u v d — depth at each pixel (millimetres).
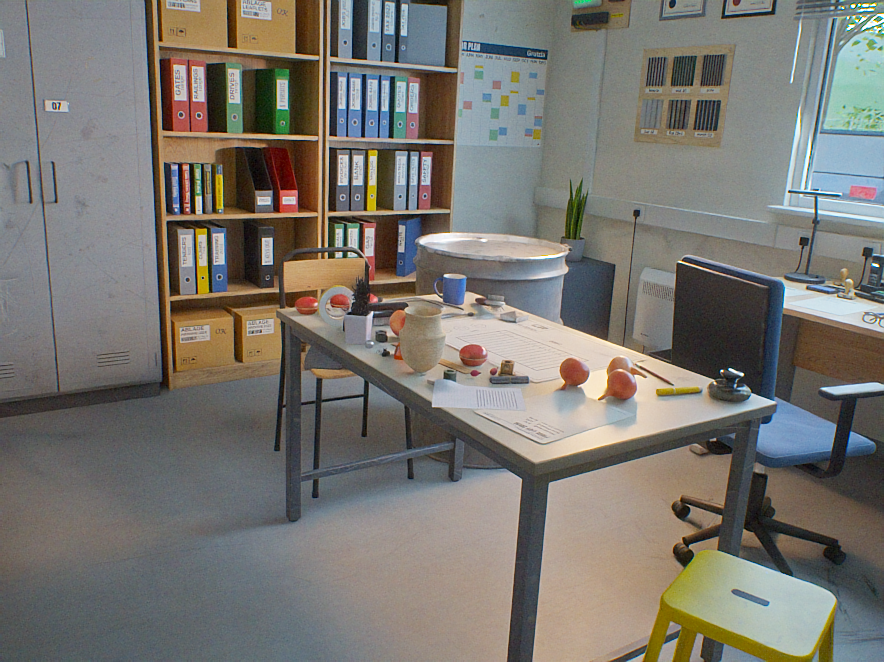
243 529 2636
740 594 1524
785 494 3095
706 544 2691
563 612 2277
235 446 3275
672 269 4382
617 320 4776
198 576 2360
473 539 2647
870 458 3486
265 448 3271
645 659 1519
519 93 4960
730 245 4050
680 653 1804
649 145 4427
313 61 3922
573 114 4908
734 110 3948
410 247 4535
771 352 2209
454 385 1873
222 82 3706
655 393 1913
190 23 3524
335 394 3936
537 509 1555
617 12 4506
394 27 4064
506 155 5028
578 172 4925
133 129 3398
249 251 4119
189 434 3371
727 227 3995
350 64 4105
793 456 2320
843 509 2995
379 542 2599
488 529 2716
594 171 4807
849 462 3431
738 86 3914
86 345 3512
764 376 2240
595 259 4864
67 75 3212
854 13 3317
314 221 4112
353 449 3305
